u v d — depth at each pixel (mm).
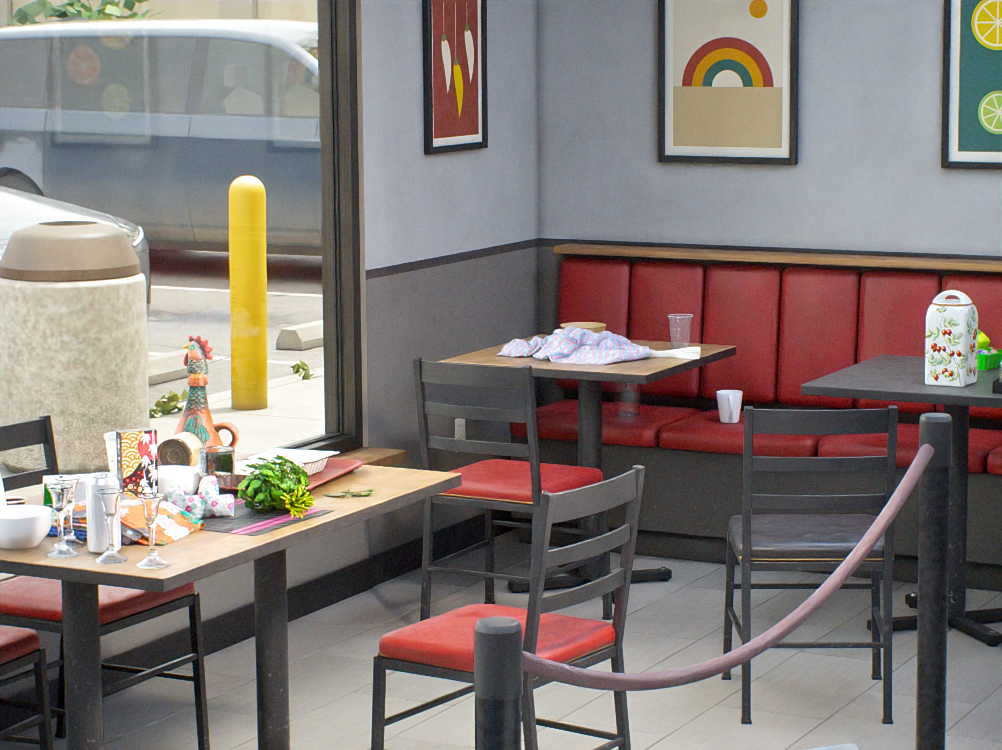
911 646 7176
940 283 8122
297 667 7000
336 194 7764
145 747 6251
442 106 8160
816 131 8331
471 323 8454
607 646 5546
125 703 6651
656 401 8678
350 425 7858
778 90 8361
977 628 7223
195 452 5687
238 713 6546
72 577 4887
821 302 8278
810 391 7145
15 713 6370
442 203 8225
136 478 5359
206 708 6143
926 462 5171
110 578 4844
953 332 7071
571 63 8714
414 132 8032
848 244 8331
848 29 8234
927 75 8131
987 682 6787
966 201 8126
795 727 6379
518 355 7753
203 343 5913
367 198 7795
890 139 8217
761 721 6435
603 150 8701
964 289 8063
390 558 8051
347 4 7664
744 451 6307
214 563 4939
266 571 5795
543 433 8400
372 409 7900
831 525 6566
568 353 7720
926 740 5325
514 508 7174
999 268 7981
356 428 7855
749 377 8407
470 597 7818
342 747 6238
